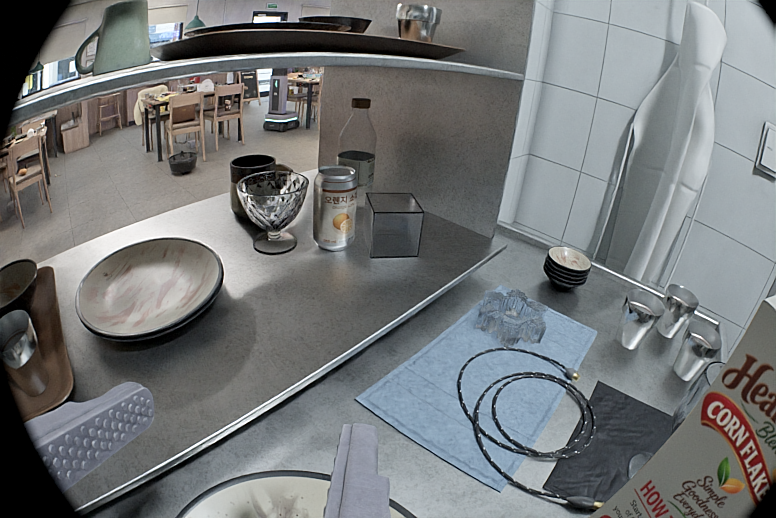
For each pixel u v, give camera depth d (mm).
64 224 2219
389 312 483
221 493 236
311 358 396
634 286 701
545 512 301
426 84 673
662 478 102
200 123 3557
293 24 345
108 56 301
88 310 341
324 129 881
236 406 321
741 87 555
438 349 506
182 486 269
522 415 416
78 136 4094
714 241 724
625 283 713
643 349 539
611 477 333
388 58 327
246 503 241
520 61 550
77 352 310
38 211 2341
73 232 2140
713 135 630
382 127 771
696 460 89
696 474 87
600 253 943
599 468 346
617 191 862
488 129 631
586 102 835
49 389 242
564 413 423
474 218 709
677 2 575
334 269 553
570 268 631
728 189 664
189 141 4225
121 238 542
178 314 382
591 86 811
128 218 2448
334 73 803
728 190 665
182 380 330
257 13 7048
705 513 76
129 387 102
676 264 782
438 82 656
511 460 359
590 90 816
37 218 2227
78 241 2048
